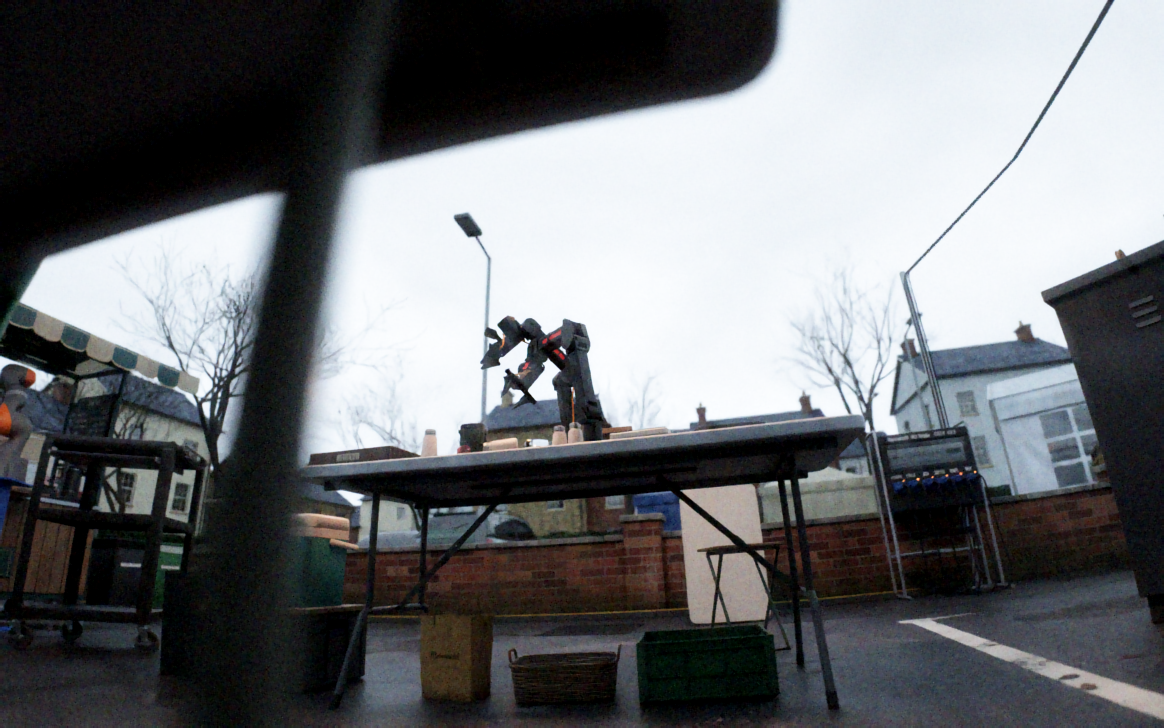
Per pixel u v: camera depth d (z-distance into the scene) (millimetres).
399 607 1900
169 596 1979
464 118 401
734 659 1492
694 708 1400
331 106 168
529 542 4839
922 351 4595
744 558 3499
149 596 2375
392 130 367
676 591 4476
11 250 490
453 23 298
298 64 342
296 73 349
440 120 401
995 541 3747
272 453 128
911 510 3928
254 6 300
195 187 441
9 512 3366
